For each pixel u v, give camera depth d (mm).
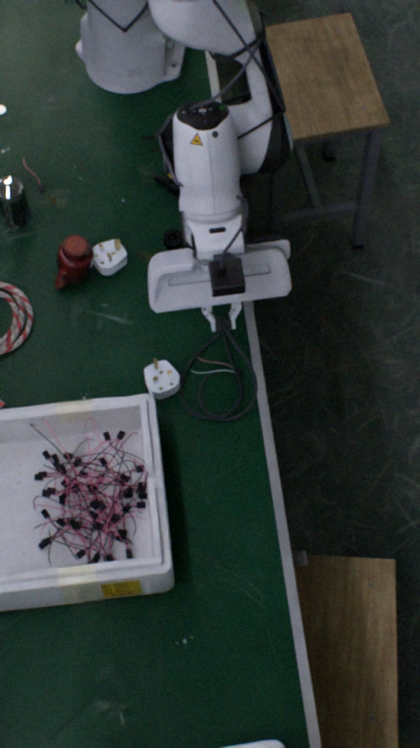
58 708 1503
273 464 1658
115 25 1851
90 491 1577
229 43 1483
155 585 1541
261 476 1651
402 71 2979
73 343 1754
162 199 1877
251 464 1660
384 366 2581
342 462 2474
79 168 1908
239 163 1558
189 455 1667
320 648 1837
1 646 1541
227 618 1556
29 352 1748
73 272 1756
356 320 2636
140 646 1539
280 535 1608
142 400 1609
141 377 1726
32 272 1814
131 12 1843
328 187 2810
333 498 2436
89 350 1749
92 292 1796
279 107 1586
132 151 1923
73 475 1630
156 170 1904
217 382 1721
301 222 2590
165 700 1506
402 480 2453
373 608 1866
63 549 1580
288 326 2631
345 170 2834
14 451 1648
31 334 1762
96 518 1593
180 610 1561
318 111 2343
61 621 1556
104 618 1557
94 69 1974
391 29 3046
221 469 1656
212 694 1509
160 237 1843
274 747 1320
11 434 1637
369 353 2596
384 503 2430
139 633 1547
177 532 1613
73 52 2025
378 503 2430
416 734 2211
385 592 1879
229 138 1525
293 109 2346
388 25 3053
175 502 1634
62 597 1536
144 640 1543
